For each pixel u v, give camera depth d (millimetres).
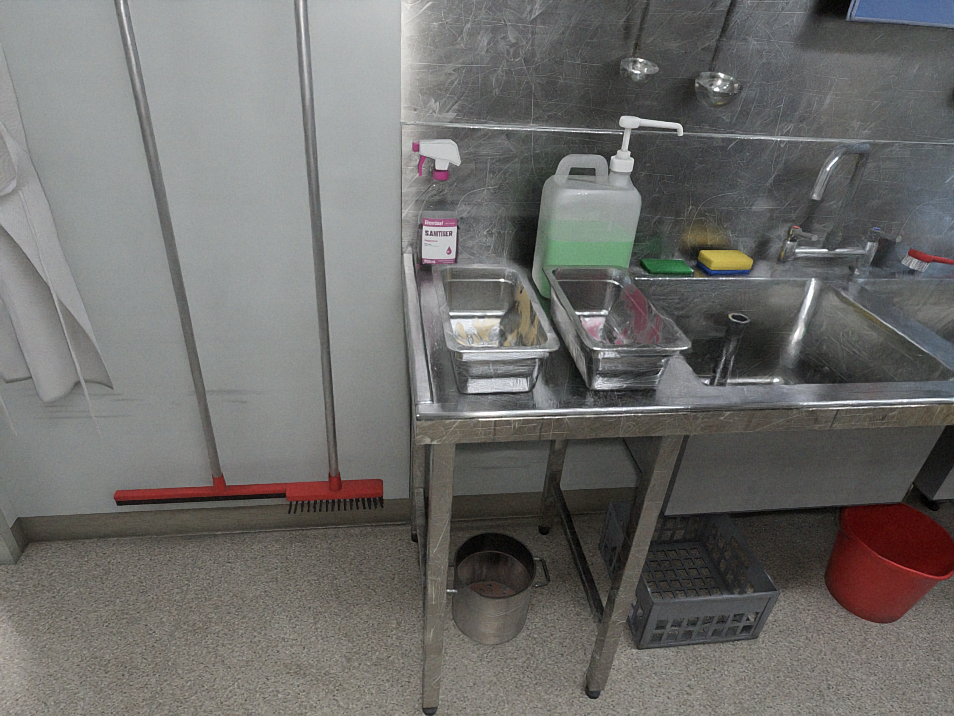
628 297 1175
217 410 1633
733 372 1625
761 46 1328
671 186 1448
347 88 1264
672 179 1439
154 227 1360
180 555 1776
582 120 1360
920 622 1744
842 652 1647
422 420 924
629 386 1016
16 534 1721
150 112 1239
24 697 1413
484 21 1231
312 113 1171
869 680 1583
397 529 1912
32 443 1610
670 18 1274
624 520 1832
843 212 1476
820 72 1374
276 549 1816
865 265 1556
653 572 1816
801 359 1577
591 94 1333
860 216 1558
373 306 1533
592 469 1934
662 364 995
